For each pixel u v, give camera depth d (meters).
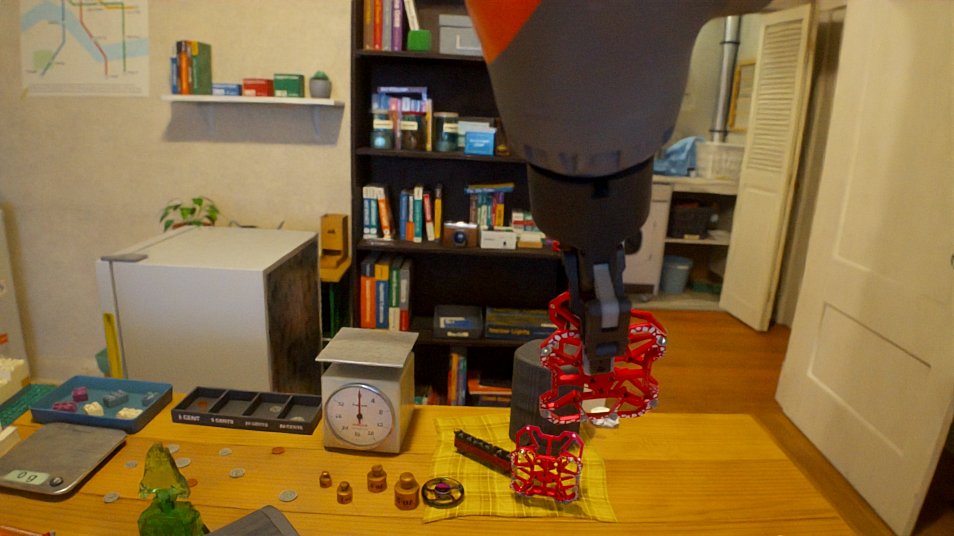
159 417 0.908
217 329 1.408
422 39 1.799
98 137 2.154
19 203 2.213
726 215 4.504
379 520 0.715
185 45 1.943
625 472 0.845
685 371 2.980
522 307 2.349
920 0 1.735
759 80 3.601
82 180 2.198
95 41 2.051
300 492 0.757
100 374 2.409
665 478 0.834
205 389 0.973
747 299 3.740
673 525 0.731
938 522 1.793
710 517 0.749
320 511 0.723
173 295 1.384
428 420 0.960
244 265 1.398
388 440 0.846
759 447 0.925
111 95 2.109
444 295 2.325
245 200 2.243
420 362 2.404
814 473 2.099
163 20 2.045
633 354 0.419
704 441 0.938
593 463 0.861
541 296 2.338
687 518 0.746
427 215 2.076
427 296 2.324
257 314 1.397
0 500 0.664
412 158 2.172
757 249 3.627
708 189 4.058
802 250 3.587
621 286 0.368
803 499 0.788
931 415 1.636
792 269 3.700
